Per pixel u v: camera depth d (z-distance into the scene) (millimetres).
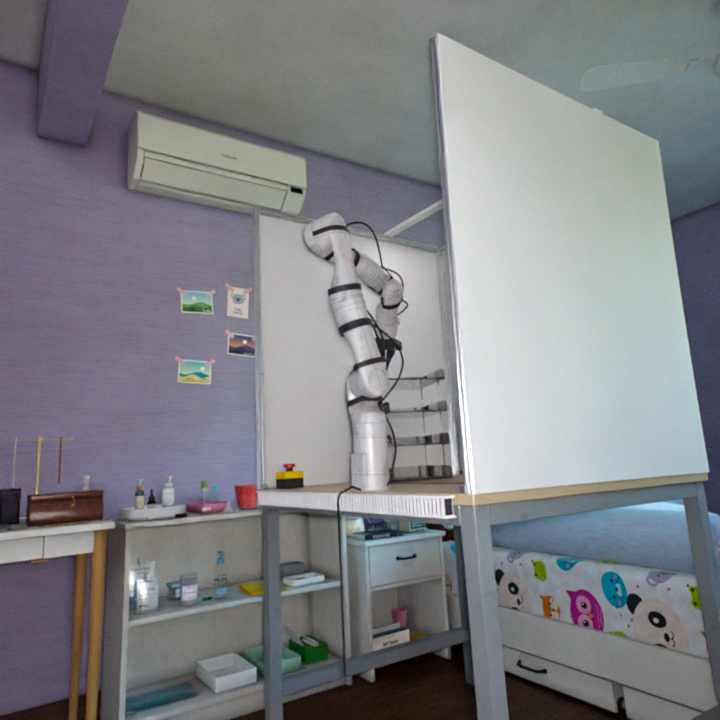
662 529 2005
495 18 2320
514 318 1293
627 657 1963
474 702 2155
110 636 2125
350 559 2575
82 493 2008
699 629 1816
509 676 2388
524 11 2294
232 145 2695
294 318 2154
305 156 3167
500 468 1184
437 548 2691
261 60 2482
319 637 2590
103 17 1834
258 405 1993
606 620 2075
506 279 1301
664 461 1531
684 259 4380
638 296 1605
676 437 1585
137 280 2556
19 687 2090
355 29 2334
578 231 1496
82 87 2151
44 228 2393
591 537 2218
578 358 1401
